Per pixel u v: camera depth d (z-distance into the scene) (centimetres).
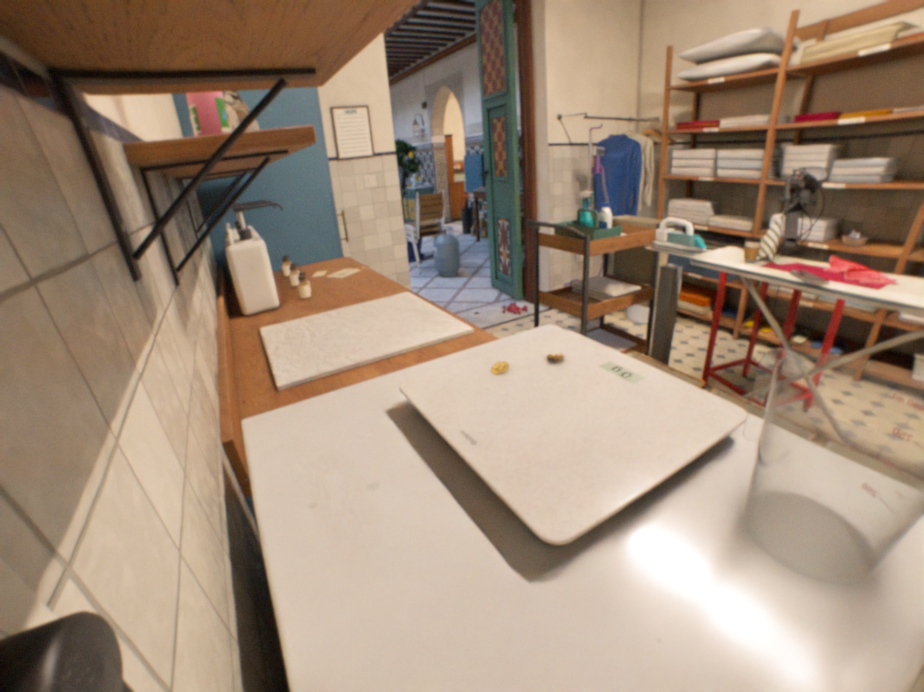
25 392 15.4
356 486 42.5
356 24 26.9
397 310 128.0
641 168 306.5
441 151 834.5
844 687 22.5
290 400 84.8
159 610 20.7
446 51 679.7
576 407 47.7
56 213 22.8
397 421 52.9
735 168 267.9
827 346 191.0
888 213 227.2
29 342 16.6
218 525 40.4
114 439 22.3
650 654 25.3
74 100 30.2
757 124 242.8
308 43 29.7
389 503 40.1
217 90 40.5
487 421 46.5
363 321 121.5
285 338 114.0
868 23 213.1
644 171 319.9
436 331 110.4
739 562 30.6
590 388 51.2
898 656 23.8
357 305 135.5
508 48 308.4
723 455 42.1
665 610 27.9
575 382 52.7
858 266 143.6
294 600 30.6
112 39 24.2
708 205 295.5
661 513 36.1
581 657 25.6
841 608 26.5
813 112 244.0
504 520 37.2
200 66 31.6
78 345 21.1
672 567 31.0
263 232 190.7
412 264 573.5
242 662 31.2
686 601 28.3
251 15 23.1
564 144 327.1
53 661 8.6
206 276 114.6
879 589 27.4
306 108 180.6
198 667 22.9
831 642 24.7
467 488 41.4
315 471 44.9
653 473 36.9
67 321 20.6
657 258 229.8
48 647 8.8
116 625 16.5
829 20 224.6
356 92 237.6
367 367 96.3
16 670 8.4
